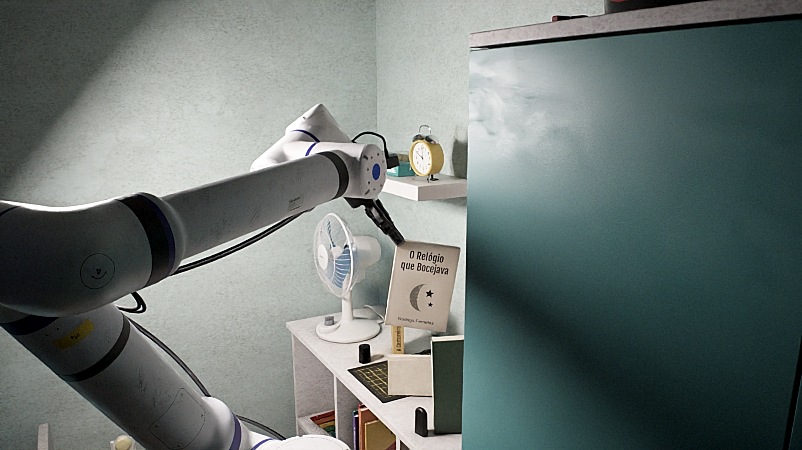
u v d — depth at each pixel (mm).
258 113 1959
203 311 1989
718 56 482
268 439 1080
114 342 801
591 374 647
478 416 848
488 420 827
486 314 806
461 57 1685
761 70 453
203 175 1910
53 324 726
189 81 1837
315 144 1127
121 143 1775
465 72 1676
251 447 1048
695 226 519
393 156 1278
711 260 508
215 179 1931
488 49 743
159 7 1756
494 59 735
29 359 1753
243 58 1903
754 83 459
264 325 2104
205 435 974
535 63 673
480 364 831
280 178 912
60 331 736
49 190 1702
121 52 1729
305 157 1014
